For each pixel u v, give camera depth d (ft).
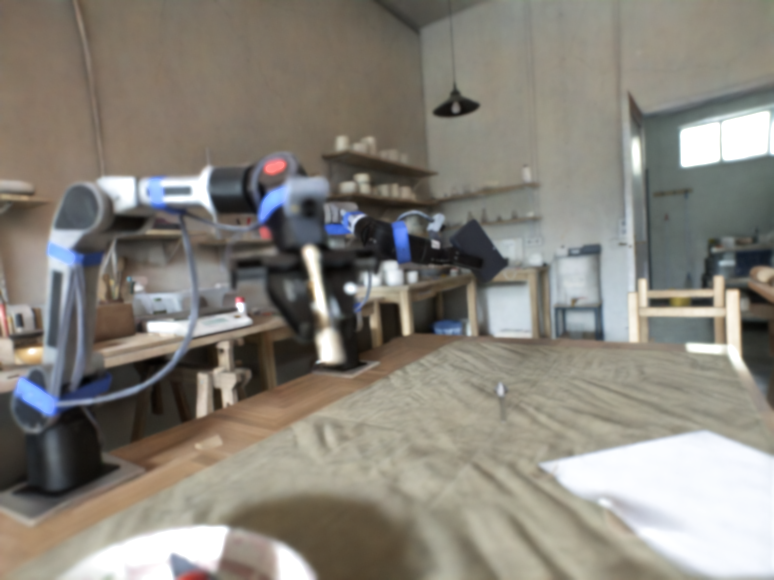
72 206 1.761
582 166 12.904
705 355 3.385
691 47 11.248
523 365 3.515
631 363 3.341
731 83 10.910
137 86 7.185
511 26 13.598
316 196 1.298
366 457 2.121
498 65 13.942
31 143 5.991
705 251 21.489
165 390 7.435
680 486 1.670
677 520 1.476
